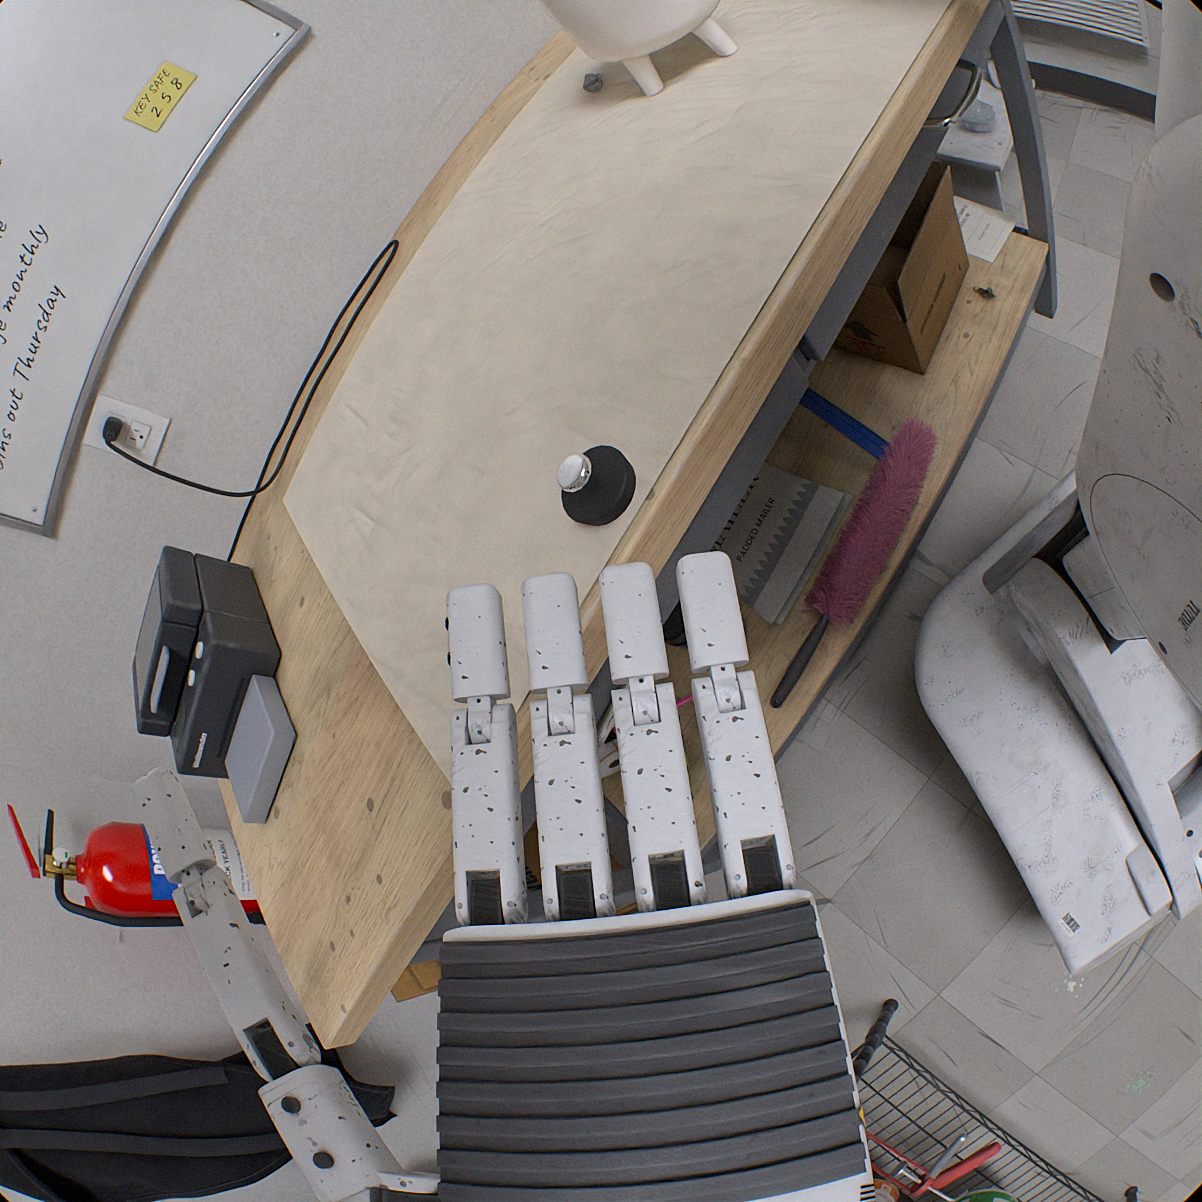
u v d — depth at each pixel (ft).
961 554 3.215
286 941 1.586
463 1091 0.253
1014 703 1.907
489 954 0.322
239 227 1.799
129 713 2.488
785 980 0.291
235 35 1.221
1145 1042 1.617
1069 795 1.677
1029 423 3.021
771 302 0.968
